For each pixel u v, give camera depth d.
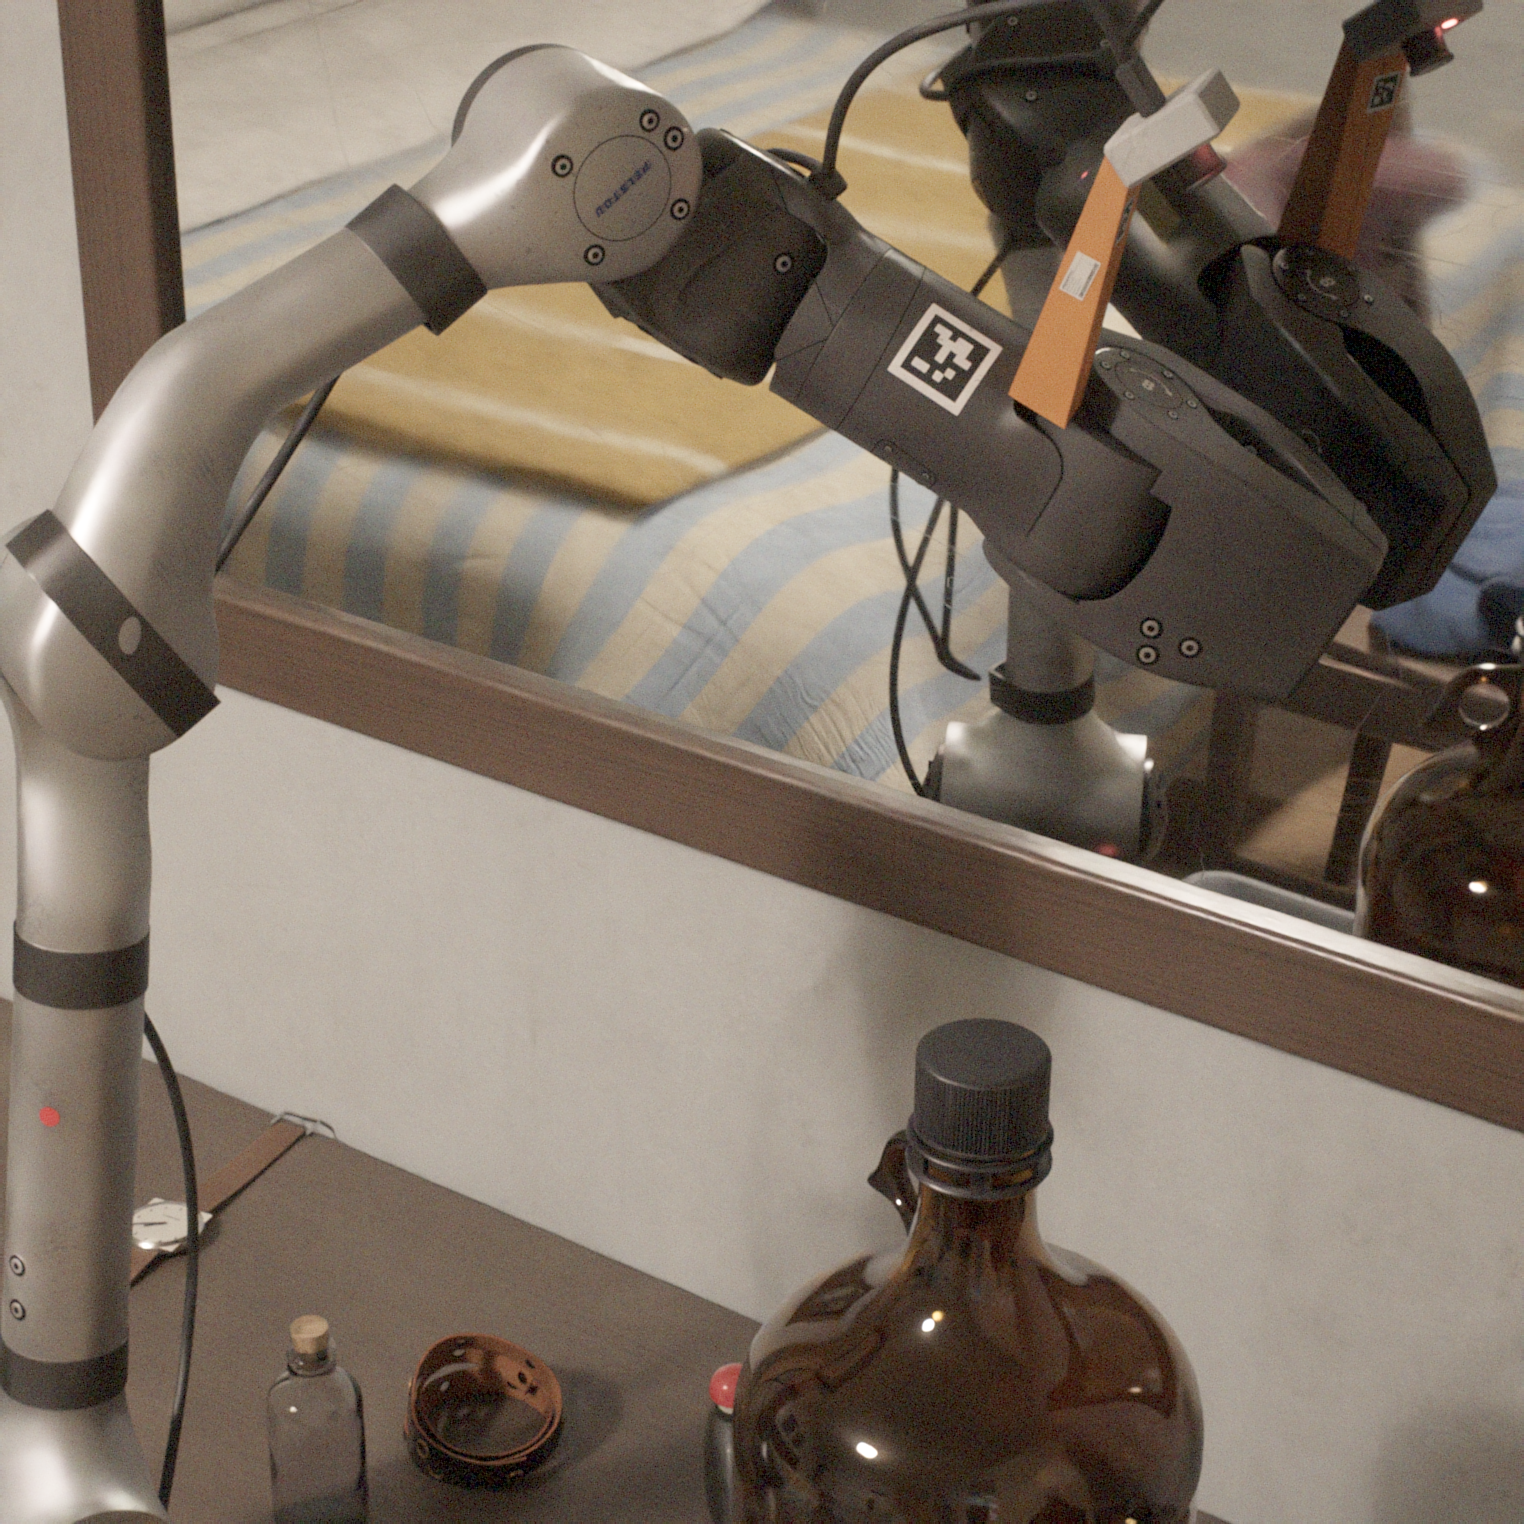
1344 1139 1.312
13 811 1.733
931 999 1.411
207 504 1.082
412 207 1.092
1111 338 1.155
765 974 1.462
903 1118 1.446
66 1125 1.161
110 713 1.084
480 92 1.123
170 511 1.072
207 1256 1.570
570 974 1.534
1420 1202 1.302
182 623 1.085
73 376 1.581
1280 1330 1.367
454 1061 1.604
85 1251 1.184
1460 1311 1.310
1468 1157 1.281
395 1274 1.559
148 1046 1.740
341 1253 1.573
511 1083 1.586
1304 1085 1.314
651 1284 1.554
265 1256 1.571
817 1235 1.503
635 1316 1.531
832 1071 1.460
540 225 1.092
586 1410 1.470
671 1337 1.517
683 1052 1.510
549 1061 1.565
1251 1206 1.352
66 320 1.570
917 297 1.138
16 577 1.097
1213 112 1.053
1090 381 1.132
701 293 1.139
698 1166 1.532
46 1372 1.201
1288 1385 1.375
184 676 1.090
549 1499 1.416
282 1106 1.694
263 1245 1.579
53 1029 1.147
